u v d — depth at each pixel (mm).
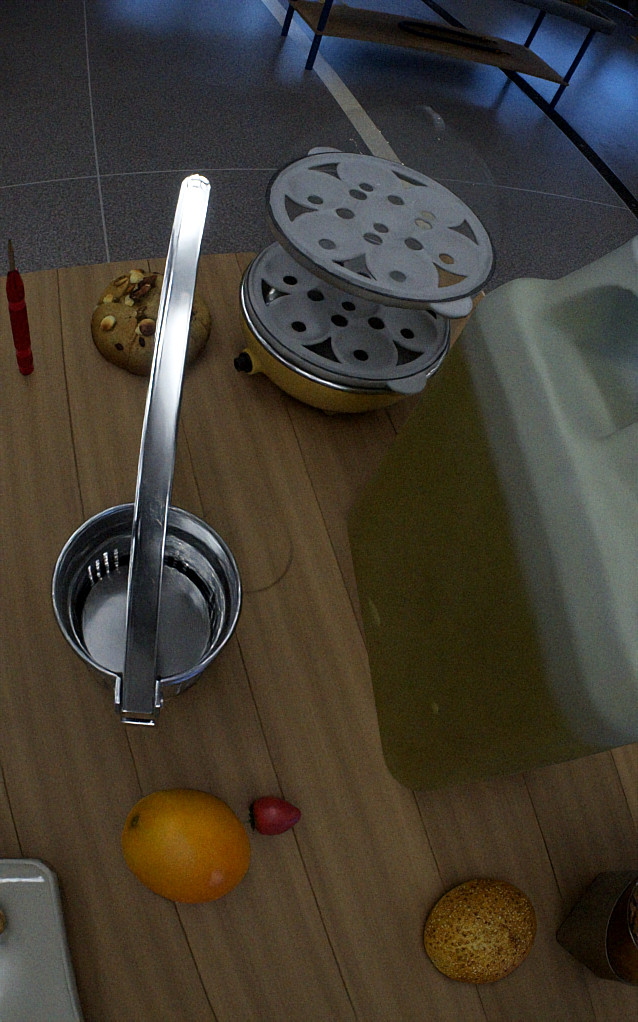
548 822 393
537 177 2503
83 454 436
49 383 455
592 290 260
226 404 483
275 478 464
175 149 1982
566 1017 324
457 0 3889
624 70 4202
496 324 275
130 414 460
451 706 307
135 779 350
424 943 331
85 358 473
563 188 2524
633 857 391
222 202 1888
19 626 373
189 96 2184
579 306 270
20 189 1737
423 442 340
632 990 339
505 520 264
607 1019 326
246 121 2163
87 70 2169
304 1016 302
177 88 2201
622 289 250
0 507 404
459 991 325
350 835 363
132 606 268
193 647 368
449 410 311
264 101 2272
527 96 3031
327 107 2354
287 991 308
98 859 322
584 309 272
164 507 270
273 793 366
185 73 2280
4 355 457
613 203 2612
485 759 286
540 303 273
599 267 260
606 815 403
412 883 356
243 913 327
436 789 371
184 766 361
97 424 450
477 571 286
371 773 385
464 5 3849
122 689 267
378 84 2592
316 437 489
